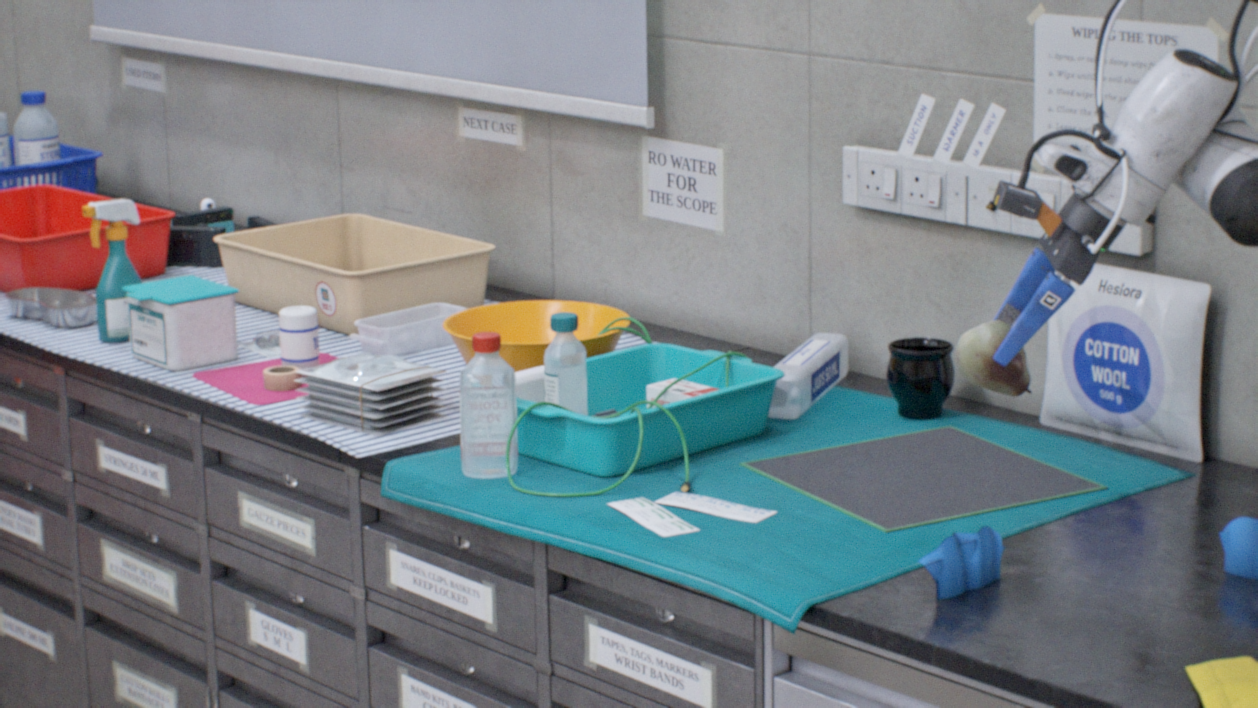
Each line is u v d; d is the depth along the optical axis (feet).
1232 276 10.837
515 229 14.415
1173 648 8.850
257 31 15.641
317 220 14.690
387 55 14.692
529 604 10.751
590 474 10.959
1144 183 8.544
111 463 13.214
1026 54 11.459
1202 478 10.765
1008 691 8.706
